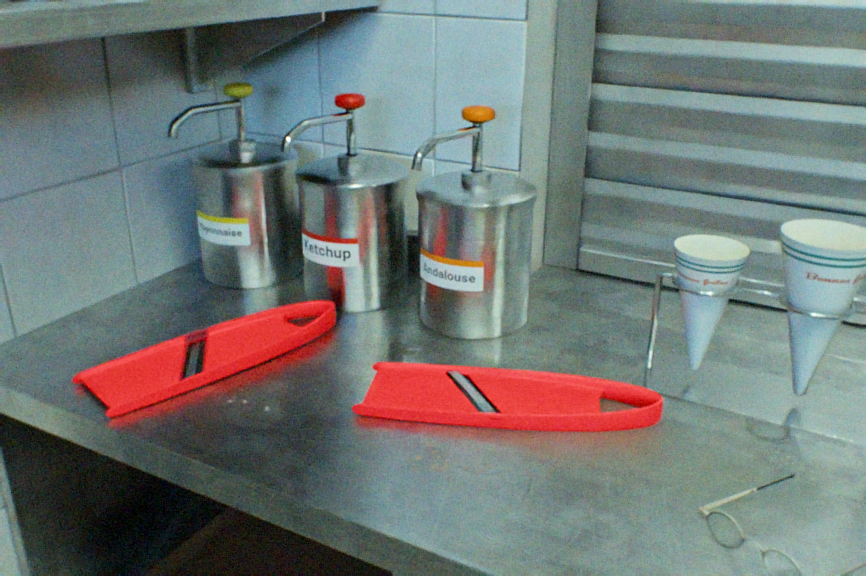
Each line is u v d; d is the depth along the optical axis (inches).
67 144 42.80
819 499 30.33
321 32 49.16
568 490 30.71
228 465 31.98
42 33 28.38
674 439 33.90
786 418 35.16
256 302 46.23
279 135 53.37
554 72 47.83
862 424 34.77
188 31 47.59
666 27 44.91
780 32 42.29
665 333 43.01
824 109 42.30
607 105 47.49
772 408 35.90
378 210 43.13
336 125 50.91
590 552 27.61
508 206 39.53
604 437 33.99
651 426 34.79
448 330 42.18
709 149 45.76
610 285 48.92
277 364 39.56
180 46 48.14
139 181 47.42
